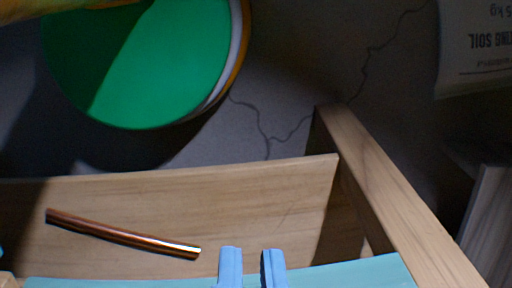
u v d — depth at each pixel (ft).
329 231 2.213
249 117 2.763
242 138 2.804
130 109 2.021
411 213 1.443
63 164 2.655
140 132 2.676
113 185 1.930
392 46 2.755
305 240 2.209
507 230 2.559
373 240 1.522
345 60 2.736
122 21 1.872
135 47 1.925
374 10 2.654
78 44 1.865
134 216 2.005
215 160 2.827
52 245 1.993
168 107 2.051
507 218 2.516
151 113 2.047
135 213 2.000
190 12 1.916
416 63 2.823
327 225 2.197
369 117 2.900
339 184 2.120
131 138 2.679
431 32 2.765
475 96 2.990
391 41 2.742
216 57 2.009
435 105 2.955
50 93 2.477
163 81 2.004
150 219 2.024
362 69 2.775
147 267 2.125
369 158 1.932
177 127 2.706
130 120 2.040
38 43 2.353
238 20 2.104
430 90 2.909
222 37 1.981
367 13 2.654
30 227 1.935
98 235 2.013
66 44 1.853
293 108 2.790
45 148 2.593
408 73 2.838
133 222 2.016
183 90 2.036
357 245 2.280
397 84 2.852
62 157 2.637
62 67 1.886
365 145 2.085
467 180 3.244
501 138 3.167
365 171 1.805
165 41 1.941
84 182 1.900
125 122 2.039
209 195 2.027
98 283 1.063
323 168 2.074
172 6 1.892
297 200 2.113
